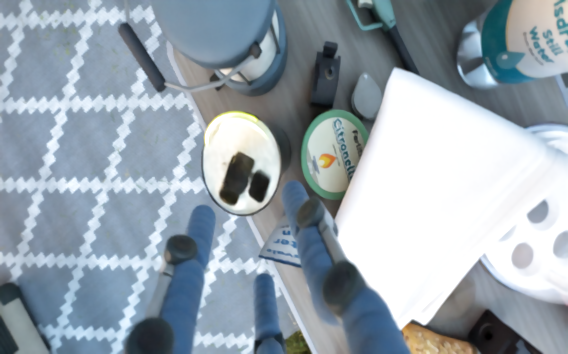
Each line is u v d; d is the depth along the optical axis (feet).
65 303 3.185
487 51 0.865
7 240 3.160
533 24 0.688
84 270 3.115
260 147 0.664
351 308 0.258
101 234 3.057
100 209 3.031
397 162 0.734
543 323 1.130
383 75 1.086
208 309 3.036
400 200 0.771
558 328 1.127
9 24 2.904
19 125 3.004
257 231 1.193
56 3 2.838
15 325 3.028
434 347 1.083
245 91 0.986
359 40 1.080
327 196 0.984
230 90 1.144
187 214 2.944
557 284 0.885
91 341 3.206
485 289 1.136
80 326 3.200
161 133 2.880
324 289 0.291
